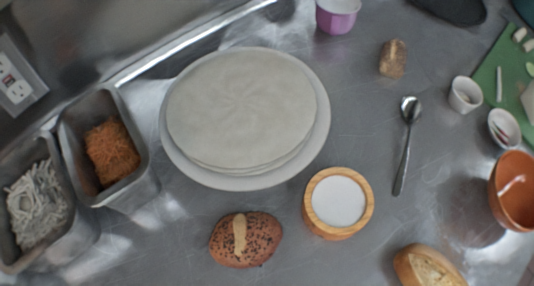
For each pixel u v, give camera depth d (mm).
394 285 336
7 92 285
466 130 452
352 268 352
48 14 307
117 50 428
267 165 396
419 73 519
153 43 468
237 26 536
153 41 465
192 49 505
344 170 381
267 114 434
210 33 506
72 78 401
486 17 598
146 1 403
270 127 422
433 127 457
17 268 254
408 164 425
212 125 429
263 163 393
